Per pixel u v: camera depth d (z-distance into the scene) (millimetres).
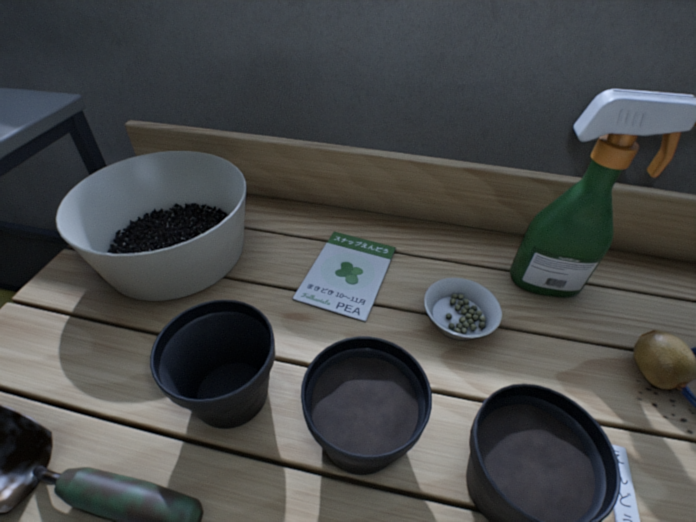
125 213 506
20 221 1067
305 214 559
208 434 331
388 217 560
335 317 427
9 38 688
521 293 461
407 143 675
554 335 420
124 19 625
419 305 443
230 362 377
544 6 501
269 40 604
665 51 503
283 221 546
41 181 935
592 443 269
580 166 637
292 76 636
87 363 376
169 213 528
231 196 509
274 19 581
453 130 642
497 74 570
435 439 334
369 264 484
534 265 433
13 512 282
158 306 430
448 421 346
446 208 534
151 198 524
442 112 625
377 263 486
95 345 391
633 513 292
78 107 545
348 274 471
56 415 337
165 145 560
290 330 413
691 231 479
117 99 733
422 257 507
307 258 493
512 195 499
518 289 465
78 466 308
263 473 311
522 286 460
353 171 525
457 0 517
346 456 248
